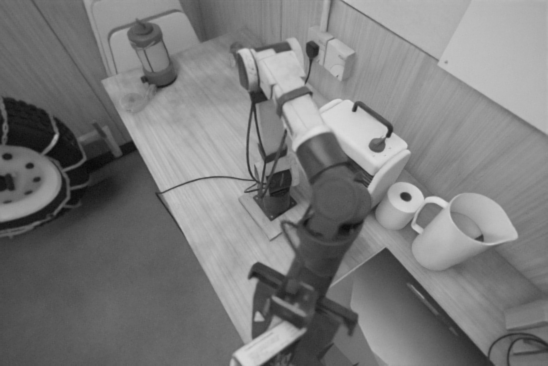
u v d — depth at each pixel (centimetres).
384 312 65.4
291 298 30.7
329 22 83.2
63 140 120.9
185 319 149.0
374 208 79.6
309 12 88.2
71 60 145.1
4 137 104.2
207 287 157.2
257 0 108.9
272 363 36.0
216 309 151.3
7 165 118.3
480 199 58.9
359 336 63.0
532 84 49.1
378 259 71.8
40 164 127.9
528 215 61.9
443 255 62.3
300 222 36.5
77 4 130.7
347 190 32.8
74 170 131.7
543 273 65.6
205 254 73.5
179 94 105.0
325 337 36.0
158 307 152.2
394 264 71.1
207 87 106.7
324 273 34.7
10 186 115.3
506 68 51.1
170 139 93.8
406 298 66.9
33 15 125.3
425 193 81.8
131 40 92.0
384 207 72.1
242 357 34.7
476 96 58.8
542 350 54.9
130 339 144.5
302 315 29.2
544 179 55.8
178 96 104.4
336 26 81.7
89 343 143.9
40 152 118.3
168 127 96.5
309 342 36.6
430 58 63.1
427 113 70.6
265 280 38.8
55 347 143.3
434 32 59.6
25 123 108.9
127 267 163.6
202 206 80.7
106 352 141.8
